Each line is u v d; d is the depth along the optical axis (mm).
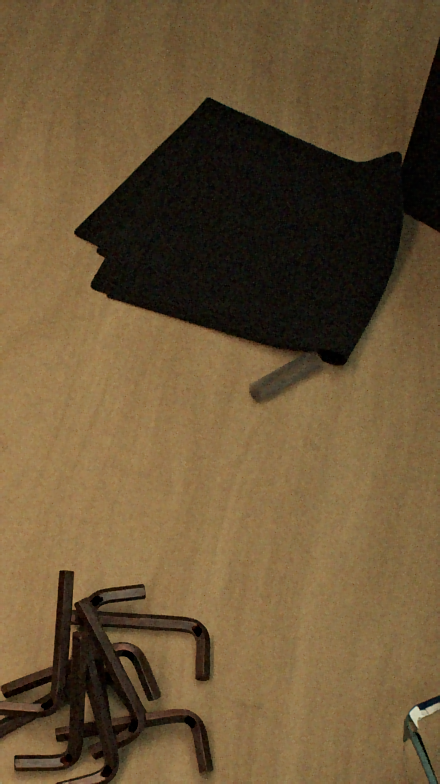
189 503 553
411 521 548
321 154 657
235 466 562
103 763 495
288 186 643
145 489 557
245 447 567
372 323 603
